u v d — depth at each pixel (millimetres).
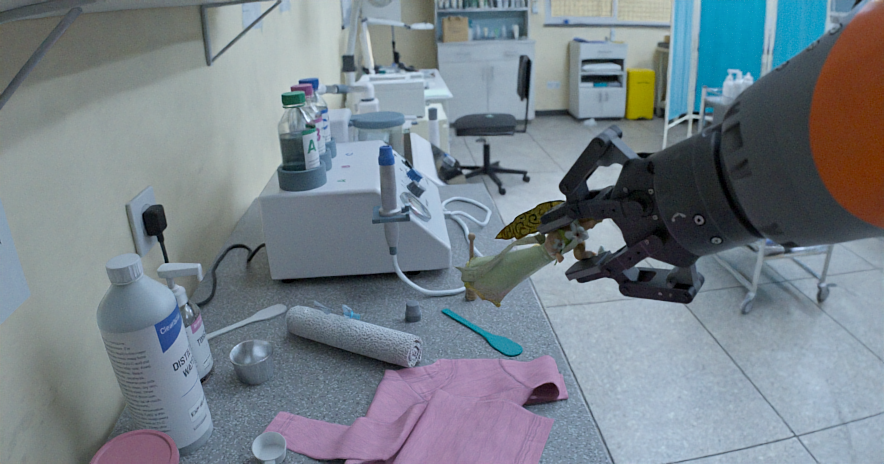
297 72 2117
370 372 716
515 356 739
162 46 861
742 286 2608
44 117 531
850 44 213
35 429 470
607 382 2012
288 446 586
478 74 5688
